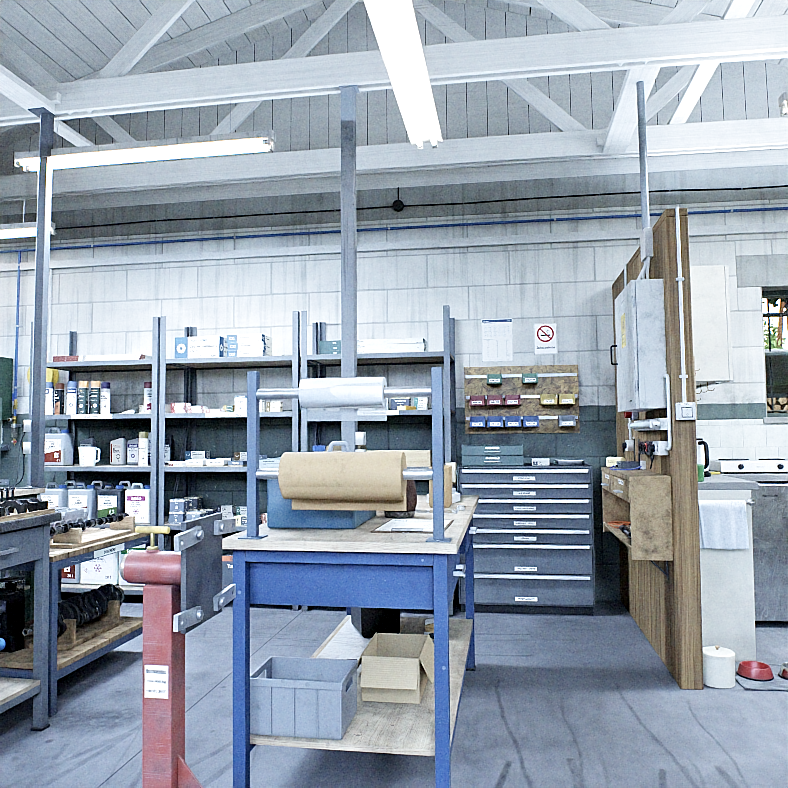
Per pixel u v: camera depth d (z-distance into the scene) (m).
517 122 5.156
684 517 3.155
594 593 4.391
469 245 5.066
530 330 4.999
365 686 2.328
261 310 5.330
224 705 2.981
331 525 2.282
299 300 5.287
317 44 5.445
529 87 4.736
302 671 2.300
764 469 4.210
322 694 2.076
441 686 1.960
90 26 4.812
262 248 5.359
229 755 2.506
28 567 2.908
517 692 3.108
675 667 3.207
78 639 3.199
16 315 5.612
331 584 2.068
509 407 4.974
